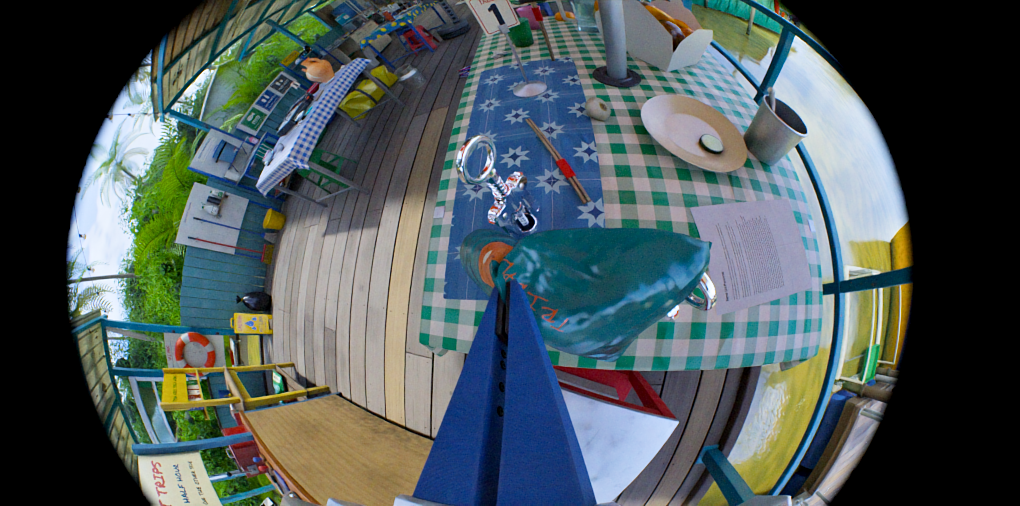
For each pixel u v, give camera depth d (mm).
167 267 2386
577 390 415
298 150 952
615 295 95
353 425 1042
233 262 1849
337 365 1492
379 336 1356
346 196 1730
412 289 1303
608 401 381
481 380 64
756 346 183
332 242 1693
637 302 94
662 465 670
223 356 1584
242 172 1613
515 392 55
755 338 186
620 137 296
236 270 1896
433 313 370
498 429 55
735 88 192
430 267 384
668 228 261
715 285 225
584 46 340
